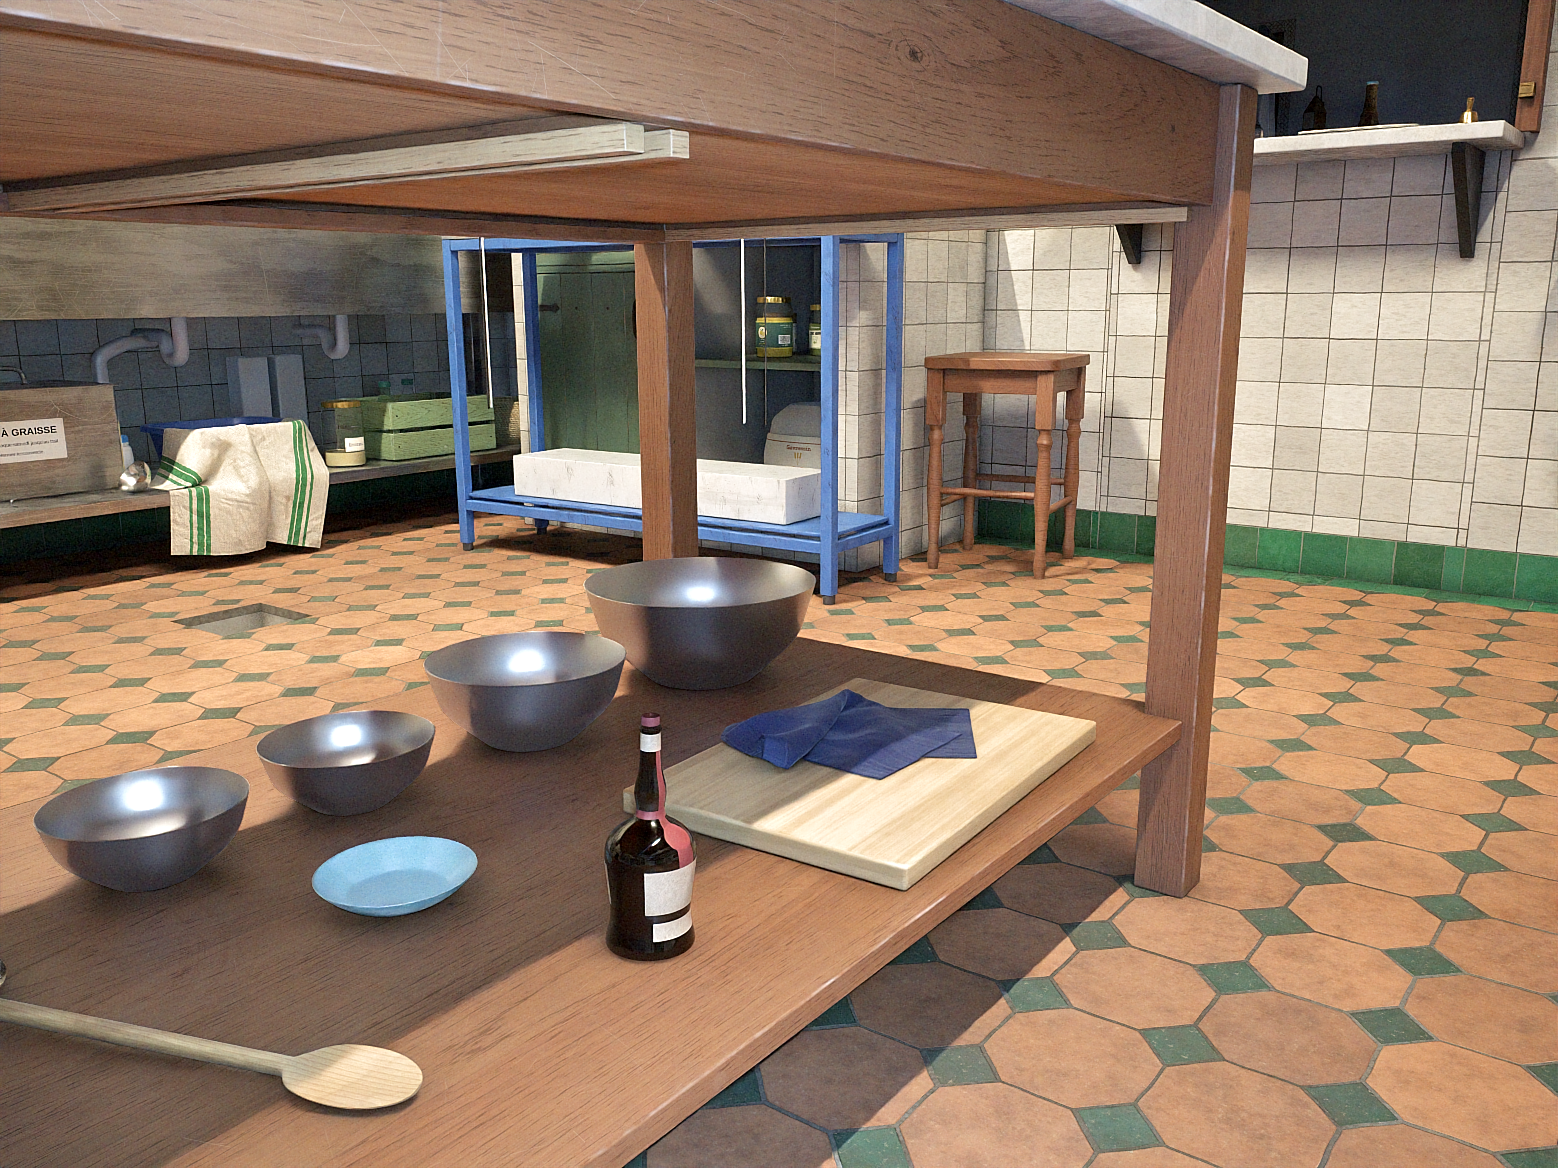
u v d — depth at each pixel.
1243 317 2.955
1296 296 2.877
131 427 3.462
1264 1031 1.129
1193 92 1.148
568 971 0.847
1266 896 1.382
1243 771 1.746
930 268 3.100
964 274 3.236
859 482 2.971
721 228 1.566
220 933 0.899
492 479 4.496
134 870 0.925
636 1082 0.726
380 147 0.752
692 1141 0.985
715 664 1.397
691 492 1.748
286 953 0.871
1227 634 2.451
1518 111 2.524
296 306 3.128
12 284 2.614
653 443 1.717
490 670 1.354
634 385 3.331
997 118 0.870
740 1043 0.764
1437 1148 0.973
